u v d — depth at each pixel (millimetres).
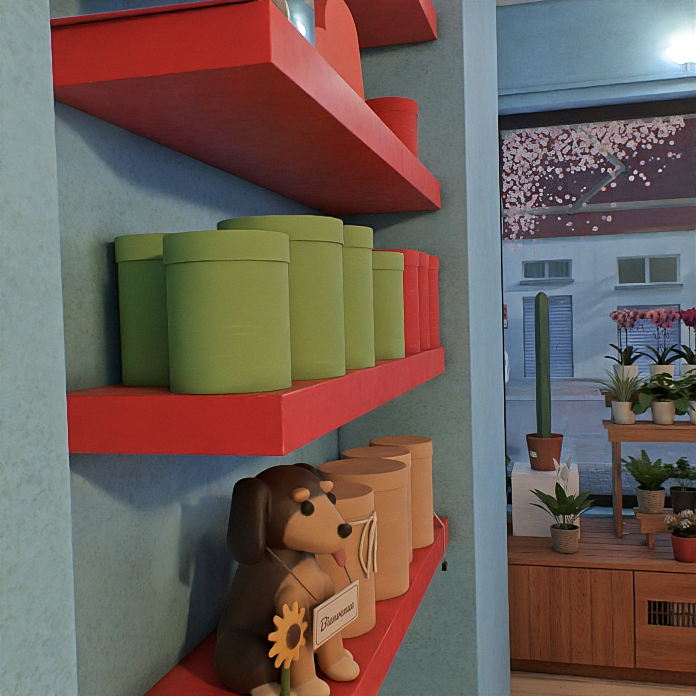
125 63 947
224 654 1201
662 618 3963
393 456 1779
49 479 596
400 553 1617
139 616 1212
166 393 976
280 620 1117
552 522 4482
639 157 5899
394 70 2225
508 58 4922
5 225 554
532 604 4113
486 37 2905
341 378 1165
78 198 1077
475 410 2299
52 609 597
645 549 4221
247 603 1214
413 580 1705
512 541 4432
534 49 4882
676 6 4677
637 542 4351
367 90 2246
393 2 1909
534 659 4122
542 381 4589
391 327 1601
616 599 4009
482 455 2477
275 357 971
